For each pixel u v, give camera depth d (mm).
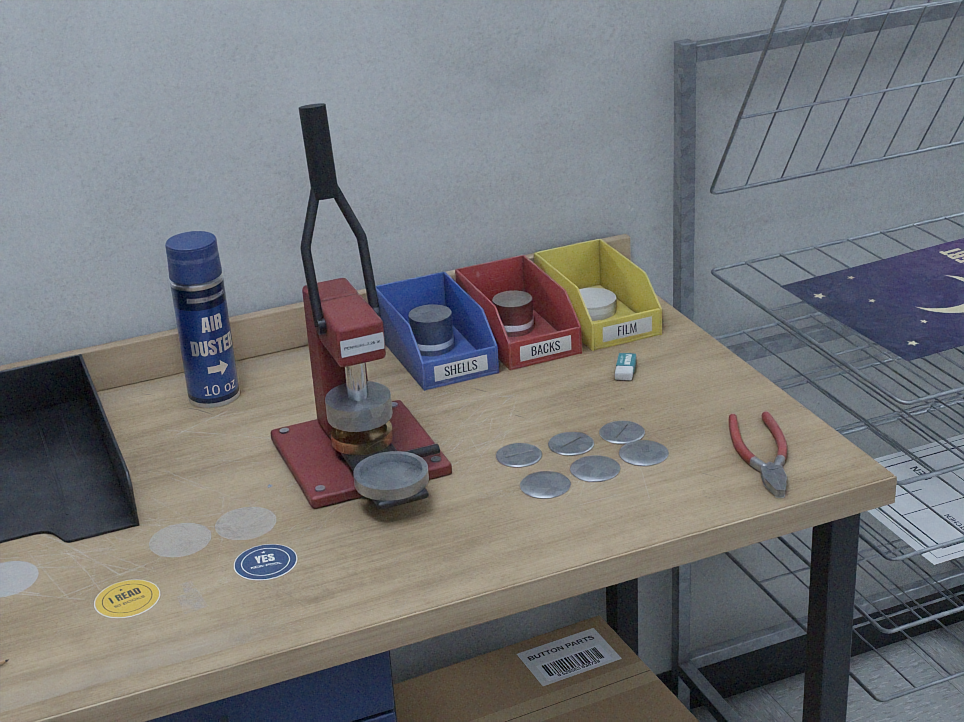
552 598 1582
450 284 2079
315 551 1629
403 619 1519
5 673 1469
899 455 2402
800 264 2390
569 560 1587
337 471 1746
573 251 2163
